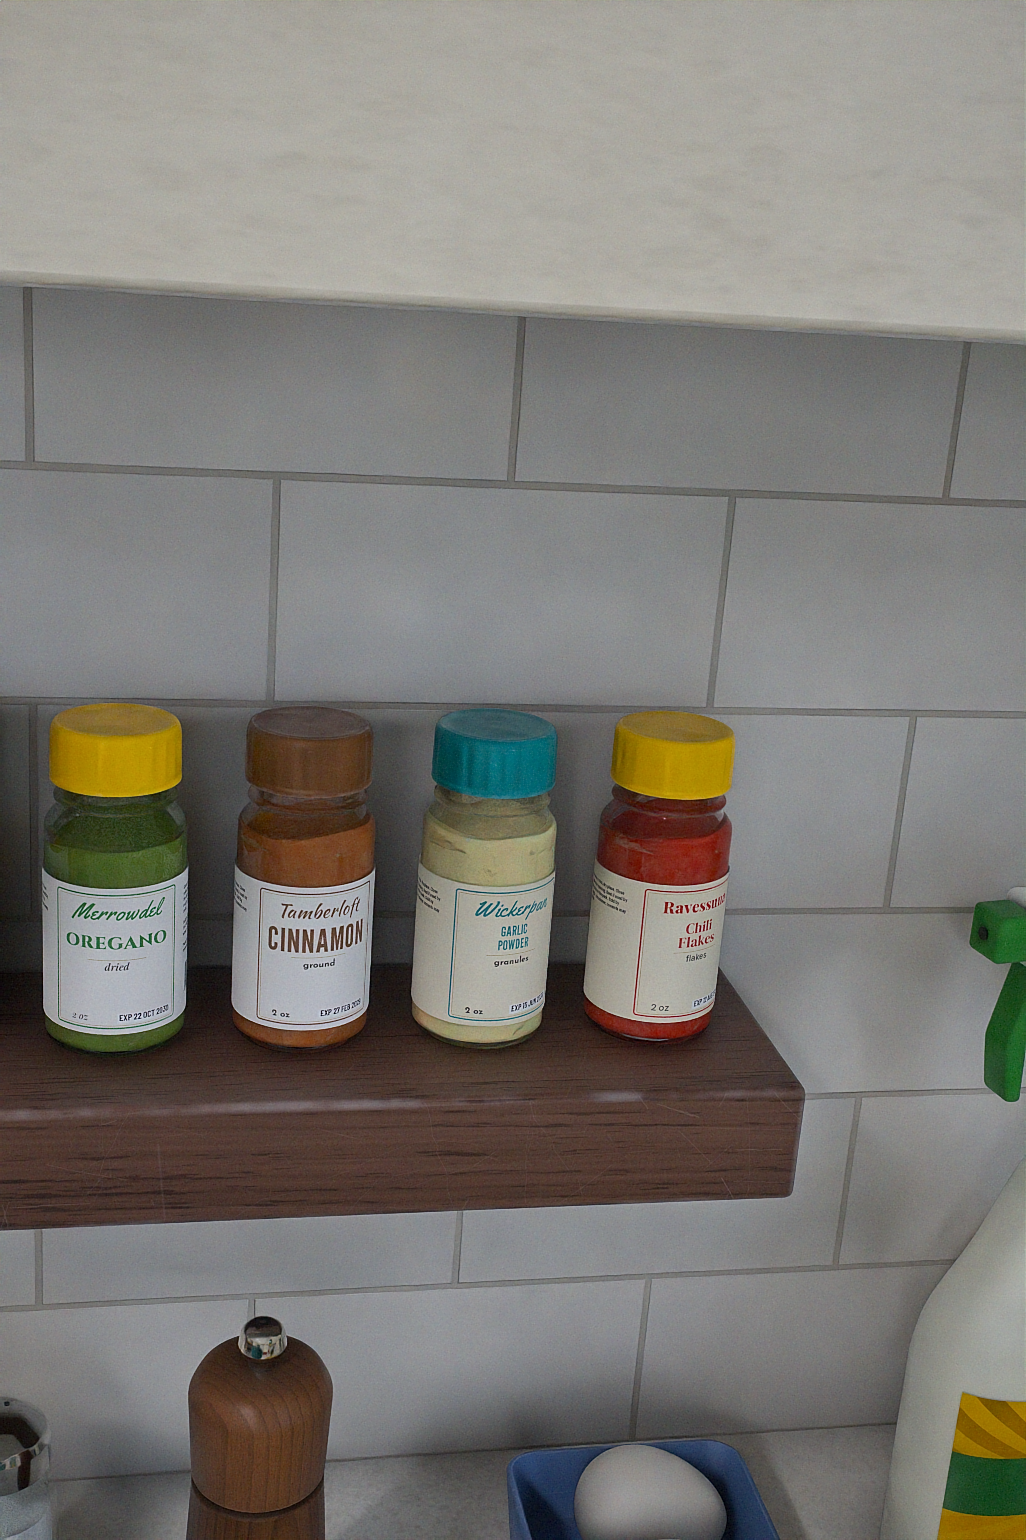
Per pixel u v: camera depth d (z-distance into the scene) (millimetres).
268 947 559
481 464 593
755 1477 714
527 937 573
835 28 264
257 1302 677
